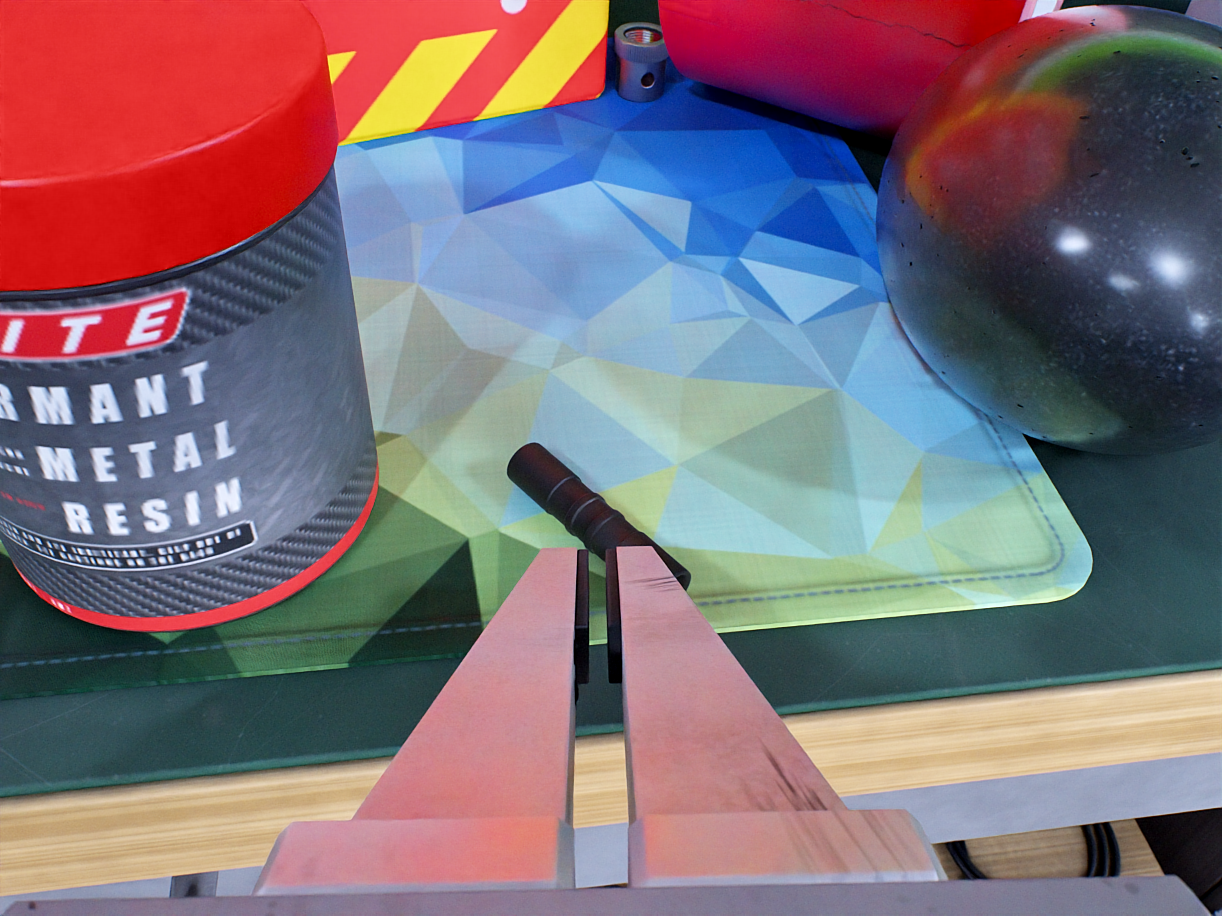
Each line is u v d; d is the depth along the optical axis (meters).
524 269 0.284
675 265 0.290
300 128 0.150
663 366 0.259
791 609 0.208
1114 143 0.188
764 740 0.118
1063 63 0.202
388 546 0.214
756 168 0.330
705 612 0.206
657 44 0.342
